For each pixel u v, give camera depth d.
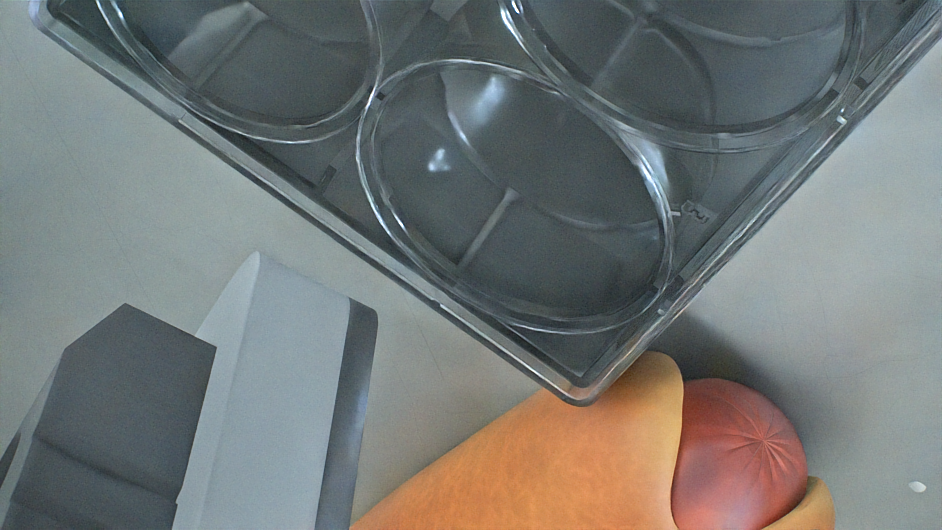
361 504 0.313
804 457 0.240
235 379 0.085
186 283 0.294
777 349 0.244
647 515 0.232
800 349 0.242
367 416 0.296
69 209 0.295
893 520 0.255
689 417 0.235
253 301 0.090
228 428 0.082
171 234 0.287
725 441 0.232
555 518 0.240
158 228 0.288
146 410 0.087
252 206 0.273
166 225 0.286
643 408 0.232
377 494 0.309
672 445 0.230
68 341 0.322
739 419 0.234
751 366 0.248
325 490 0.083
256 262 0.093
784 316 0.239
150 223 0.288
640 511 0.232
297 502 0.081
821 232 0.227
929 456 0.244
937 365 0.232
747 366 0.248
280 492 0.081
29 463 0.080
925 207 0.217
